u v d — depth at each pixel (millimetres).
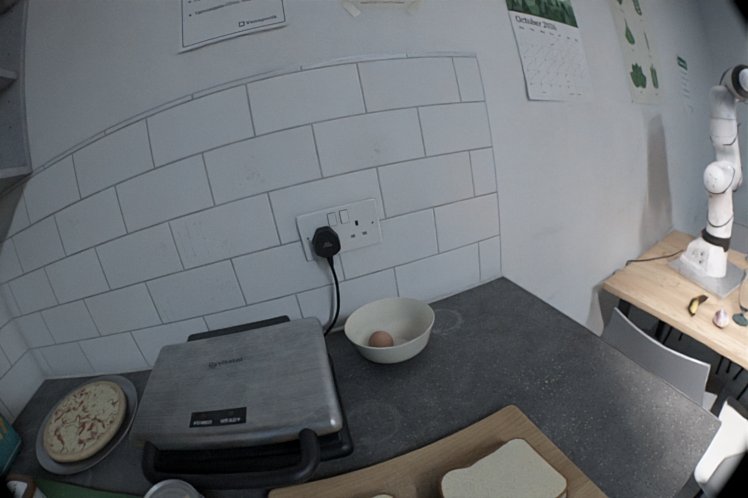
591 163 724
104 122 417
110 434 324
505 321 538
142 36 392
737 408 302
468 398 390
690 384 333
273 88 490
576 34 609
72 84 366
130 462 290
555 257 763
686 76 835
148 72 420
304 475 237
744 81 284
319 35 488
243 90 477
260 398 330
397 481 269
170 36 412
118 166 444
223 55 454
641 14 660
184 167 484
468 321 569
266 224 549
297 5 459
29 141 355
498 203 658
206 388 347
